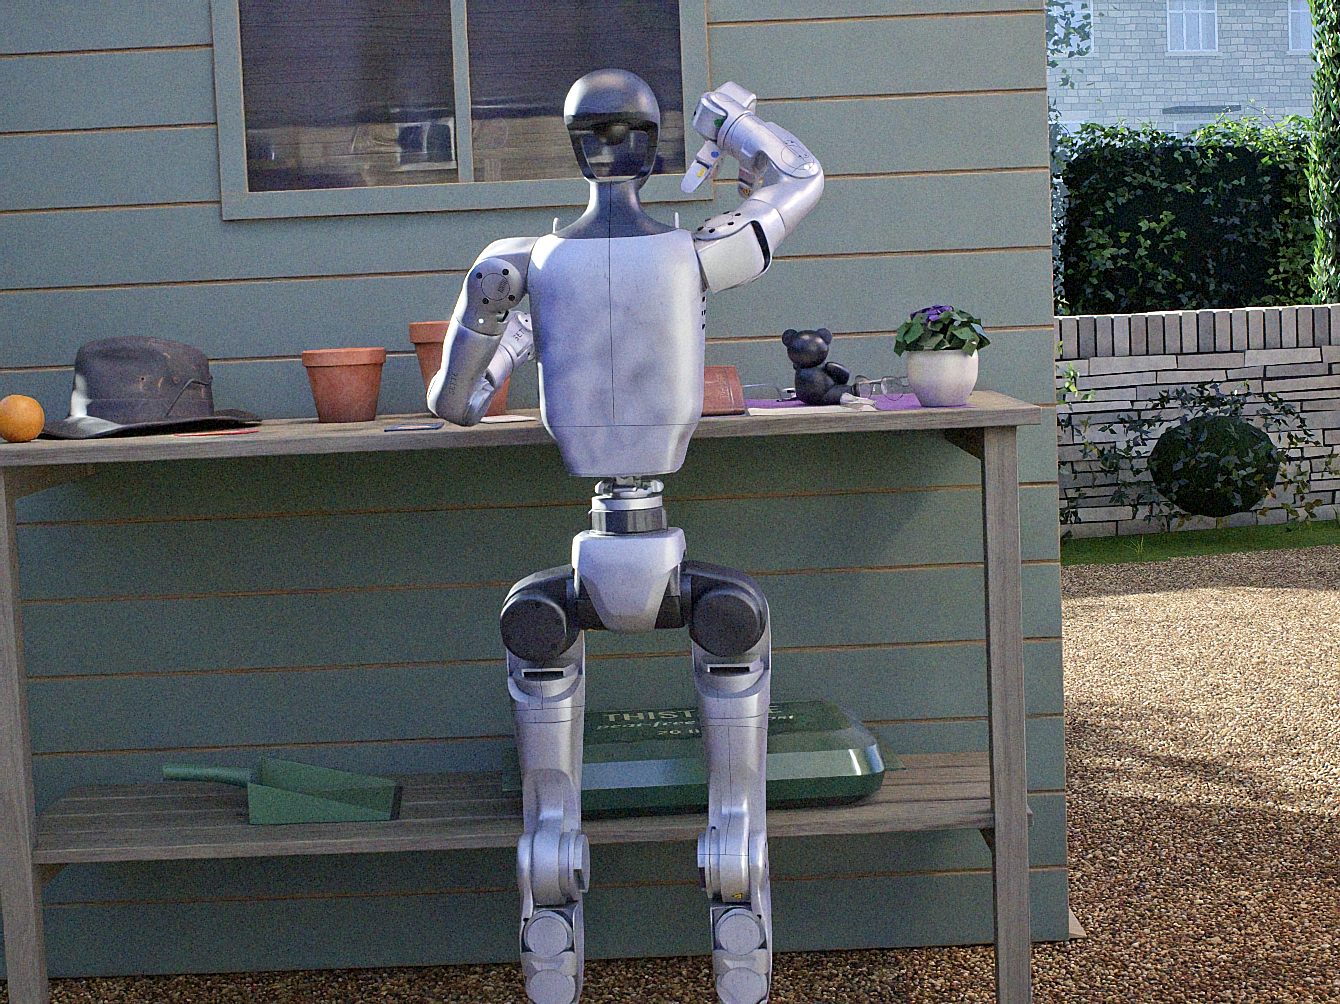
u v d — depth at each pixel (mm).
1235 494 8838
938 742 3760
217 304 3703
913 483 3723
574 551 2876
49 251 3695
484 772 3715
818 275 3695
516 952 3793
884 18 3662
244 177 3675
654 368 2823
